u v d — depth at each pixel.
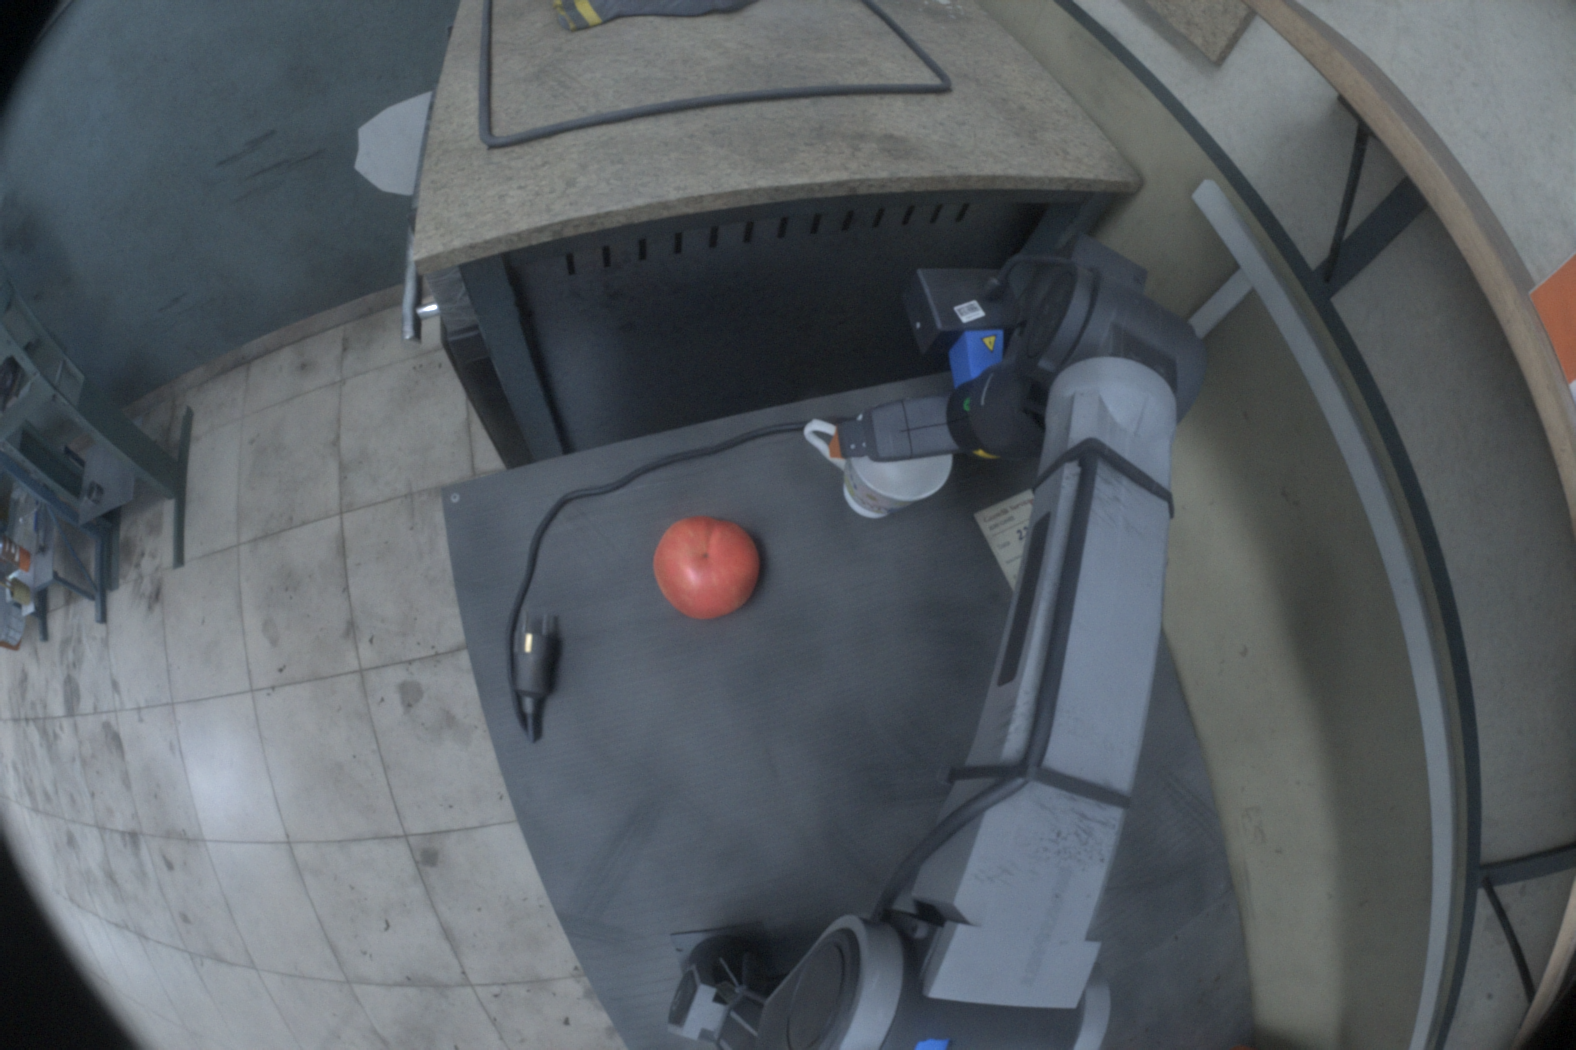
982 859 0.145
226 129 0.713
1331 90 0.292
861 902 0.472
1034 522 0.223
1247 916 0.504
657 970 0.411
